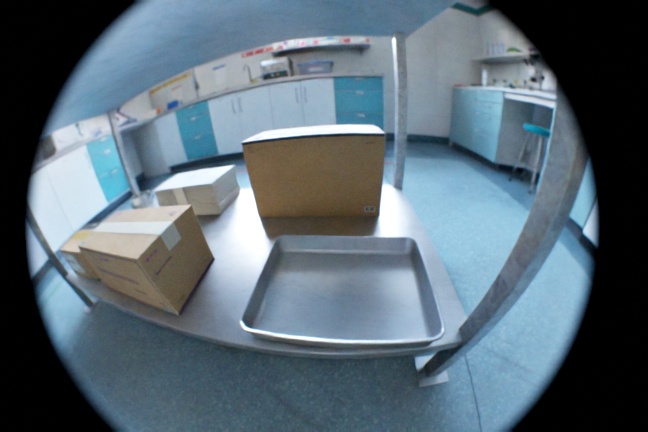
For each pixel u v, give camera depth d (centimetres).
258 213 71.2
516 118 122.0
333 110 199.6
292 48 189.1
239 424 33.1
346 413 35.5
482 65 169.9
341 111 199.3
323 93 189.8
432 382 37.3
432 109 231.0
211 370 45.8
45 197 76.2
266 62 179.9
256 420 34.5
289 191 64.8
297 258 52.5
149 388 36.8
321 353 31.4
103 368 36.9
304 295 42.5
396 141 72.3
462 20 138.2
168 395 36.6
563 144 8.8
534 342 33.7
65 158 93.9
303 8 32.8
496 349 38.5
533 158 132.5
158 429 26.7
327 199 64.7
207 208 76.0
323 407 37.4
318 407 37.5
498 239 78.1
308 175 60.9
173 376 42.2
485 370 34.8
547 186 12.2
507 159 148.7
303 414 36.1
